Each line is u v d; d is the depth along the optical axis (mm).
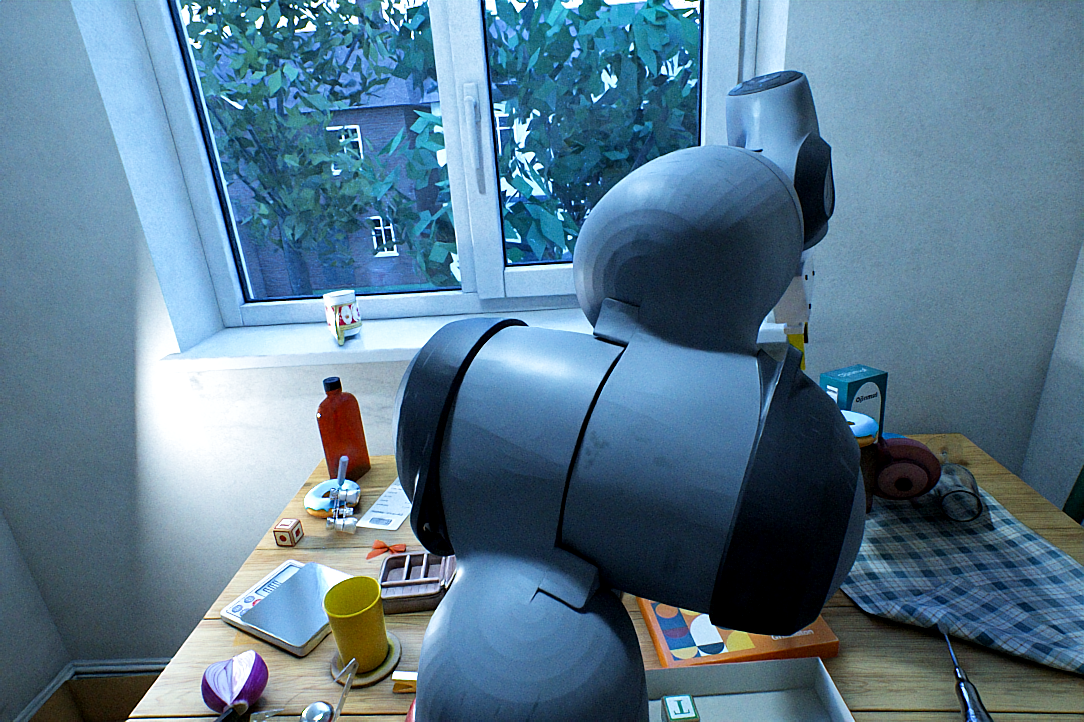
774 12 1060
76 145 1127
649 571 240
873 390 1031
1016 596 814
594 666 227
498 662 224
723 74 1165
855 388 1013
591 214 292
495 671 223
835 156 1072
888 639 763
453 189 1289
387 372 1267
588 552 249
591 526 242
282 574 943
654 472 232
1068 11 979
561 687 220
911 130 1051
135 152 1169
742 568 221
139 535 1455
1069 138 1046
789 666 691
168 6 1212
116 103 1128
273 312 1410
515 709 216
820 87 1033
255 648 822
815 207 531
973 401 1230
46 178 1152
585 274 290
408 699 730
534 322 1298
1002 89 1022
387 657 783
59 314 1253
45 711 1492
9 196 1168
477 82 1190
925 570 869
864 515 238
